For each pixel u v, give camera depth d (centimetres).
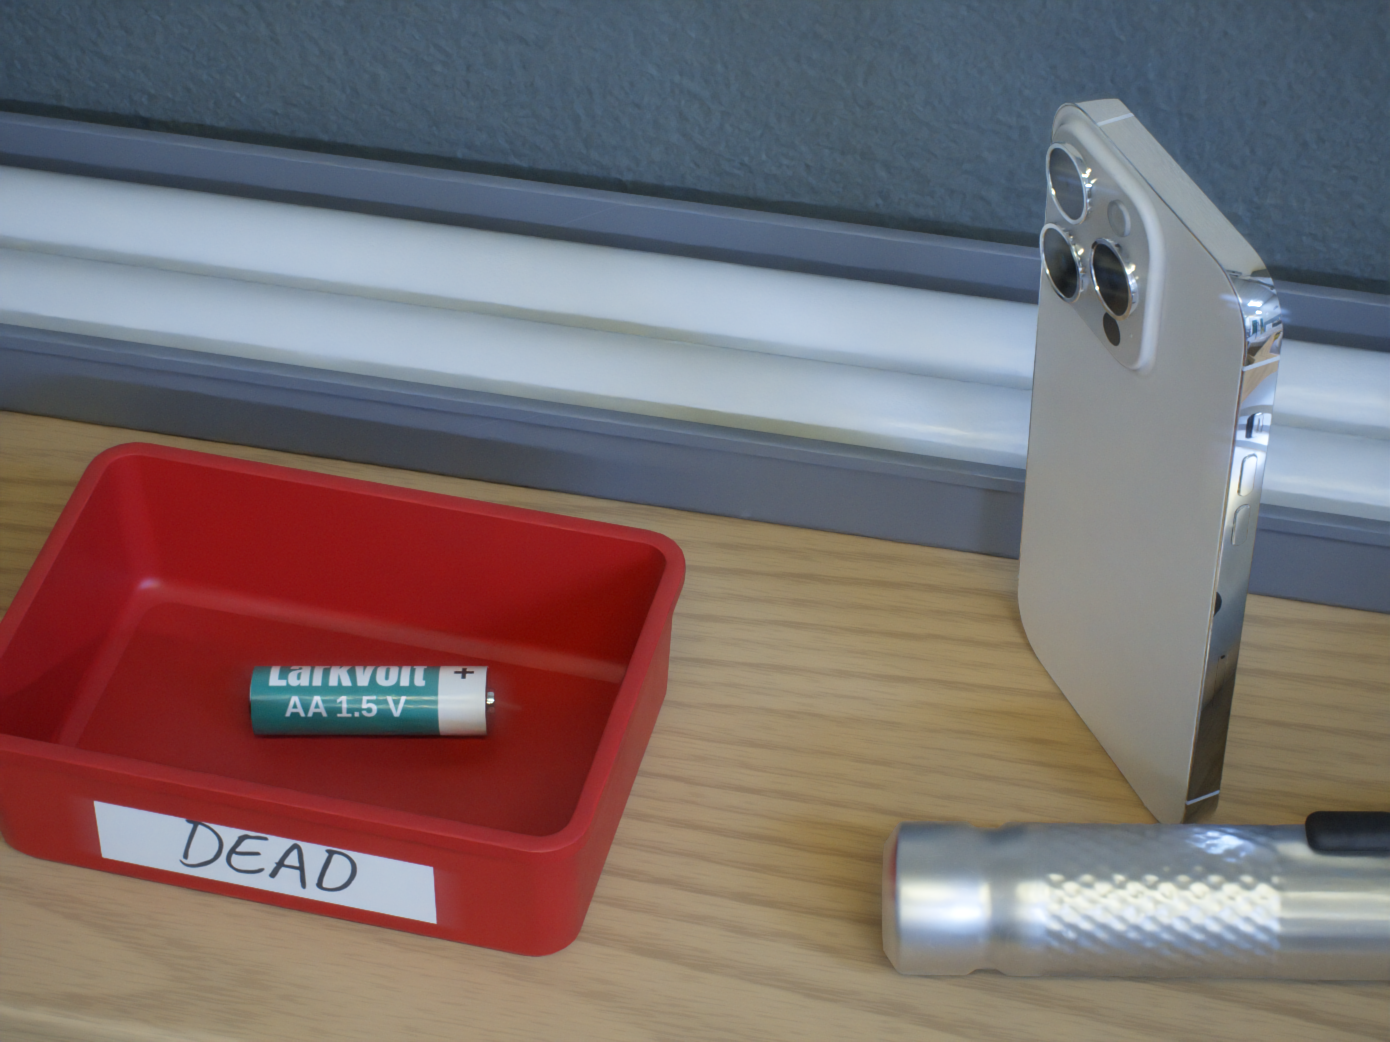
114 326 80.7
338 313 80.1
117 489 75.6
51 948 70.7
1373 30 77.0
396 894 69.5
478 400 77.9
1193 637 68.4
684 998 69.7
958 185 82.5
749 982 69.9
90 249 83.0
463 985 69.9
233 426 80.5
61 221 83.1
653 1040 68.9
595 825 69.5
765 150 83.0
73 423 81.9
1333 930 67.4
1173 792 71.5
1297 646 76.4
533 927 69.3
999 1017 69.3
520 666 75.8
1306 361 78.7
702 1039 68.9
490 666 75.9
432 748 74.2
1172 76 79.0
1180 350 65.2
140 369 79.8
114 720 74.8
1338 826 67.9
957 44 79.7
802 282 80.7
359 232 82.2
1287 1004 69.4
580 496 80.0
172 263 82.8
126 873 71.6
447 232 82.2
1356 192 80.1
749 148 83.1
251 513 75.6
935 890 68.1
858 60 80.6
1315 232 81.1
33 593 72.3
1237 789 73.5
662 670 73.9
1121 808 73.1
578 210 83.2
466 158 85.2
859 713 75.1
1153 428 67.2
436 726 73.5
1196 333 64.3
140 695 75.3
